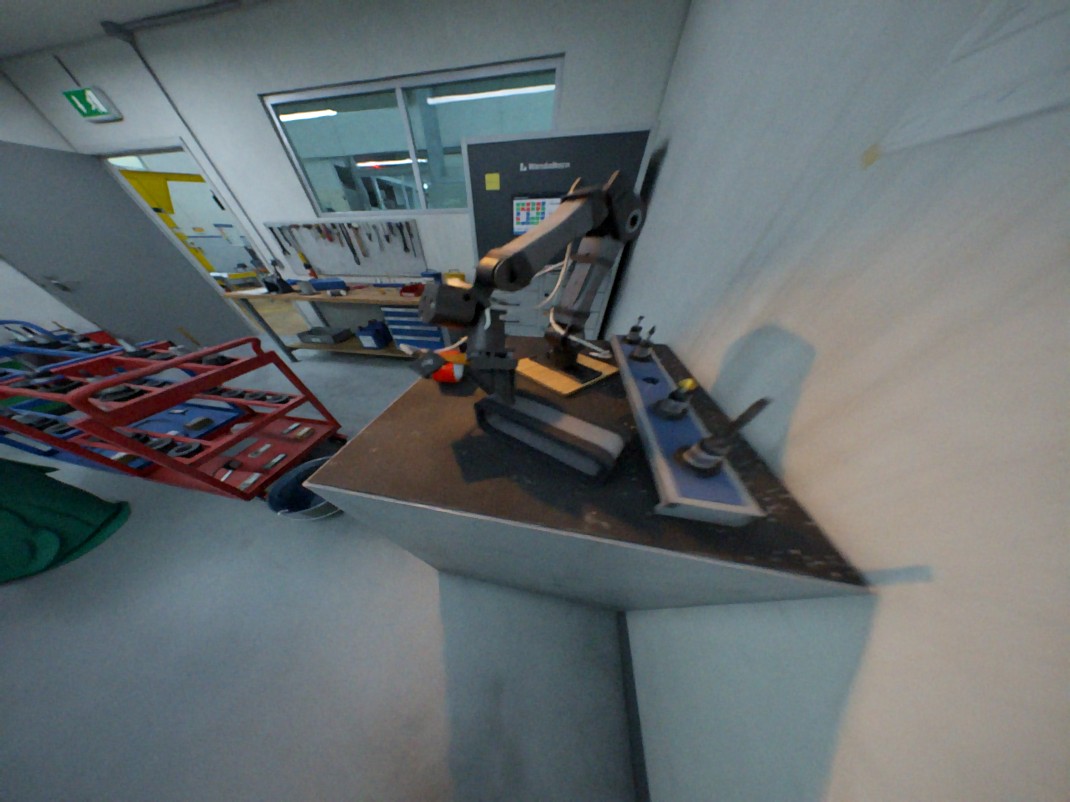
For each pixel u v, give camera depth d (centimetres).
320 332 276.6
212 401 200.3
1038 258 18.4
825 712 26.3
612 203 35.7
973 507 19.4
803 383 34.2
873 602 24.1
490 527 32.5
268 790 58.4
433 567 90.6
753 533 28.2
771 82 50.3
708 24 87.5
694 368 61.5
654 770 52.2
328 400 199.9
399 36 133.6
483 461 37.7
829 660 26.7
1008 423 18.5
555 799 57.1
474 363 33.3
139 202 234.8
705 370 56.9
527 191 129.2
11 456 150.7
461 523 33.8
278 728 65.8
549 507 31.2
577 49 126.2
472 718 66.9
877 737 22.4
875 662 23.3
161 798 57.7
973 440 19.9
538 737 64.2
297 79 152.7
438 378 54.0
